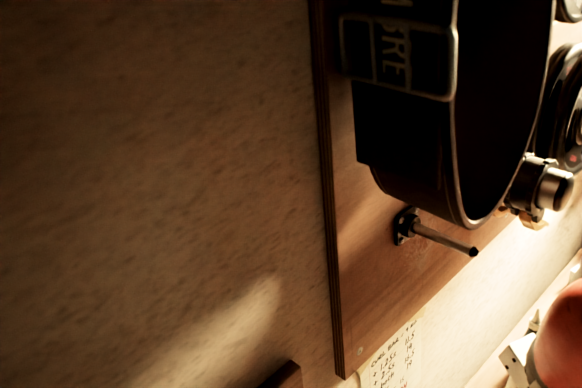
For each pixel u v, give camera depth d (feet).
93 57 1.218
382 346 2.661
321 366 2.327
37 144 1.191
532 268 3.987
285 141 1.737
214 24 1.414
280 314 2.006
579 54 2.778
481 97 1.988
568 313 1.882
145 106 1.348
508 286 3.733
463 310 3.283
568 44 2.744
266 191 1.748
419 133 1.599
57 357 1.396
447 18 1.392
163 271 1.553
